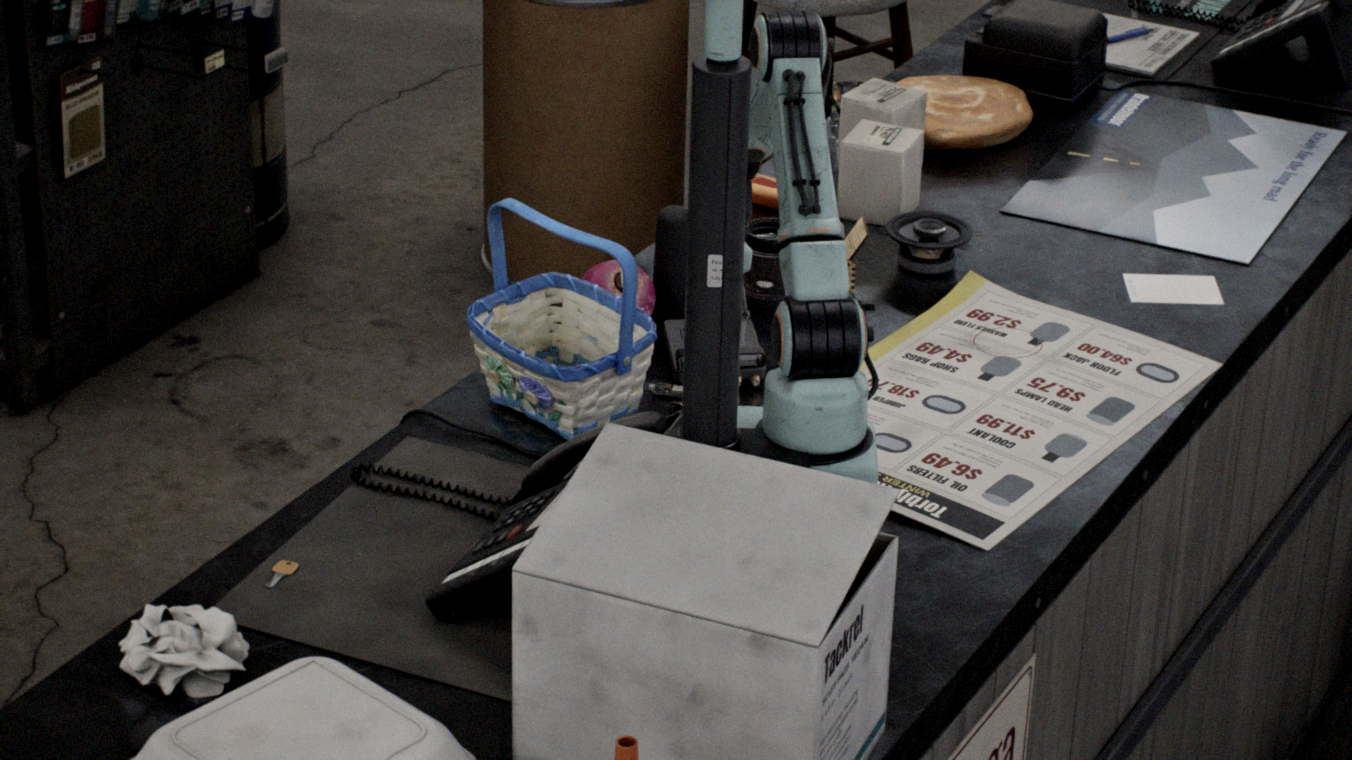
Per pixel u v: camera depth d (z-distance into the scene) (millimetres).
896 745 2543
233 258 5580
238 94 5459
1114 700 3170
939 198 3636
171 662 2548
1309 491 3721
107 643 2652
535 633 2413
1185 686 3449
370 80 6637
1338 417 3841
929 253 3373
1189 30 4208
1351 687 4373
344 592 2739
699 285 2531
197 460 4995
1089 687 3065
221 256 5542
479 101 6541
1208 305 3375
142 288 5340
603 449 2503
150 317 5385
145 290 5350
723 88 2440
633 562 2389
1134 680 3226
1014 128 3769
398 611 2711
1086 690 3057
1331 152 3804
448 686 2604
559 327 3130
